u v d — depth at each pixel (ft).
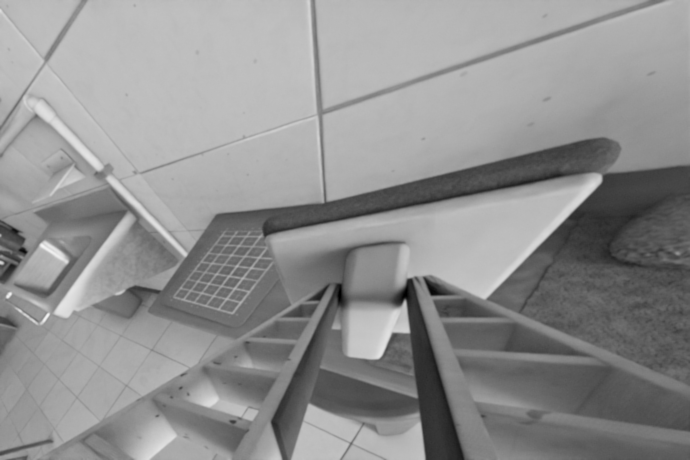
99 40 0.860
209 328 1.211
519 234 0.190
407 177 0.904
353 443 2.496
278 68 0.741
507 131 0.679
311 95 0.775
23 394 6.773
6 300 2.967
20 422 6.229
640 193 0.627
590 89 0.558
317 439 2.675
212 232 1.523
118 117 1.152
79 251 2.894
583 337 0.572
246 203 1.388
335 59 0.675
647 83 0.522
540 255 0.670
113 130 1.243
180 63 0.831
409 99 0.694
